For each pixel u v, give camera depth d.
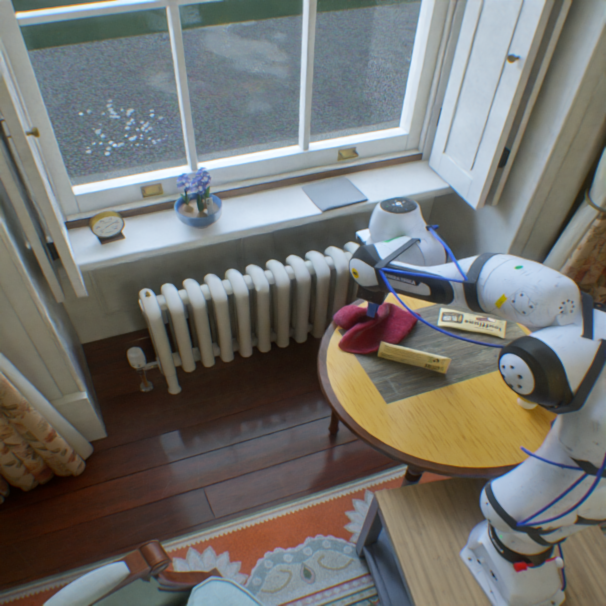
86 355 2.228
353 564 1.729
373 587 1.685
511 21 1.515
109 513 1.820
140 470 1.921
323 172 2.015
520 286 0.913
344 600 1.660
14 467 1.723
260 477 1.915
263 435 2.020
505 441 1.370
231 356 2.067
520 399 1.429
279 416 2.071
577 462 0.903
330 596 1.666
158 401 2.100
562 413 0.887
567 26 1.480
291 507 1.844
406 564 1.284
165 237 1.819
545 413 1.423
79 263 1.736
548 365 0.840
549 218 1.932
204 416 2.063
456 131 1.885
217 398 2.114
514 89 1.585
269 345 2.096
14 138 1.211
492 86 1.664
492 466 1.325
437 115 1.987
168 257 2.083
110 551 1.741
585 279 2.049
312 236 2.255
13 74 1.422
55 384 1.725
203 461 1.948
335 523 1.812
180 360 2.056
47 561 1.715
